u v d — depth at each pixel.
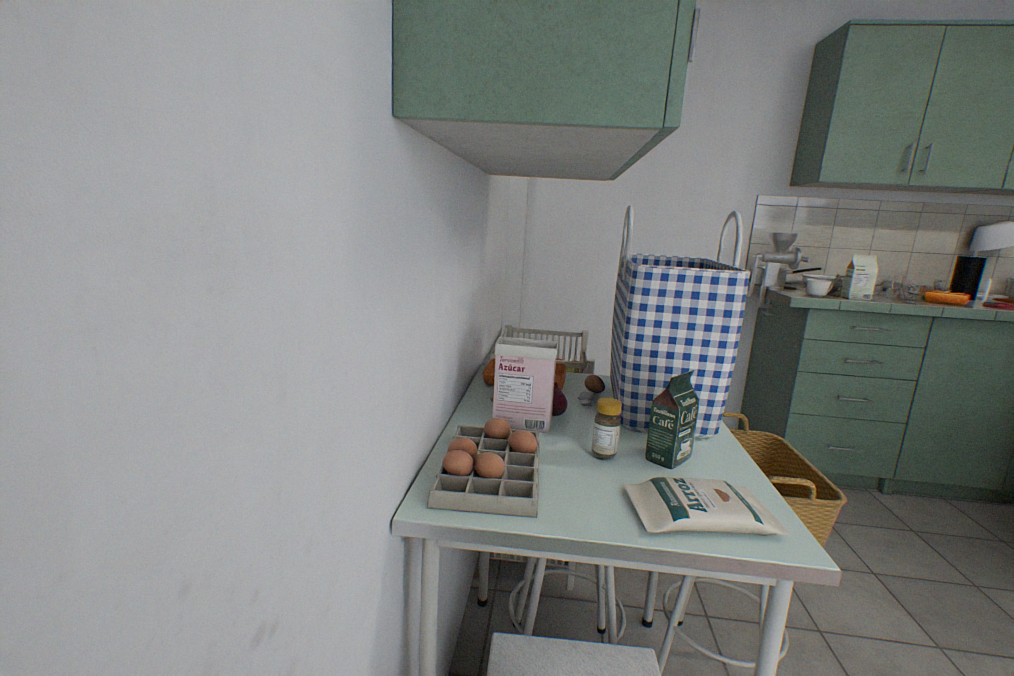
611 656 1.135
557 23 0.571
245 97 0.338
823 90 2.464
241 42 0.331
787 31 2.591
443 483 0.803
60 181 0.221
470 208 1.161
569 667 1.100
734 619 1.631
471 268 1.235
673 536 0.727
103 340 0.247
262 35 0.352
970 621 1.699
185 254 0.295
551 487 0.839
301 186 0.417
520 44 0.579
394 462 0.731
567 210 2.880
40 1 0.209
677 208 2.822
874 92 2.332
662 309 0.998
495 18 0.576
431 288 0.863
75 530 0.241
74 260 0.230
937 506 2.410
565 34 0.572
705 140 2.734
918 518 2.295
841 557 1.981
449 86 0.596
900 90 2.321
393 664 0.817
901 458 2.421
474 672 1.386
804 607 1.705
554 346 1.070
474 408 1.161
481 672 1.387
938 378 2.326
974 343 2.279
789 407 2.427
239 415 0.358
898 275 2.781
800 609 1.694
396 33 0.589
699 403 1.037
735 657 1.489
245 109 0.339
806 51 2.603
